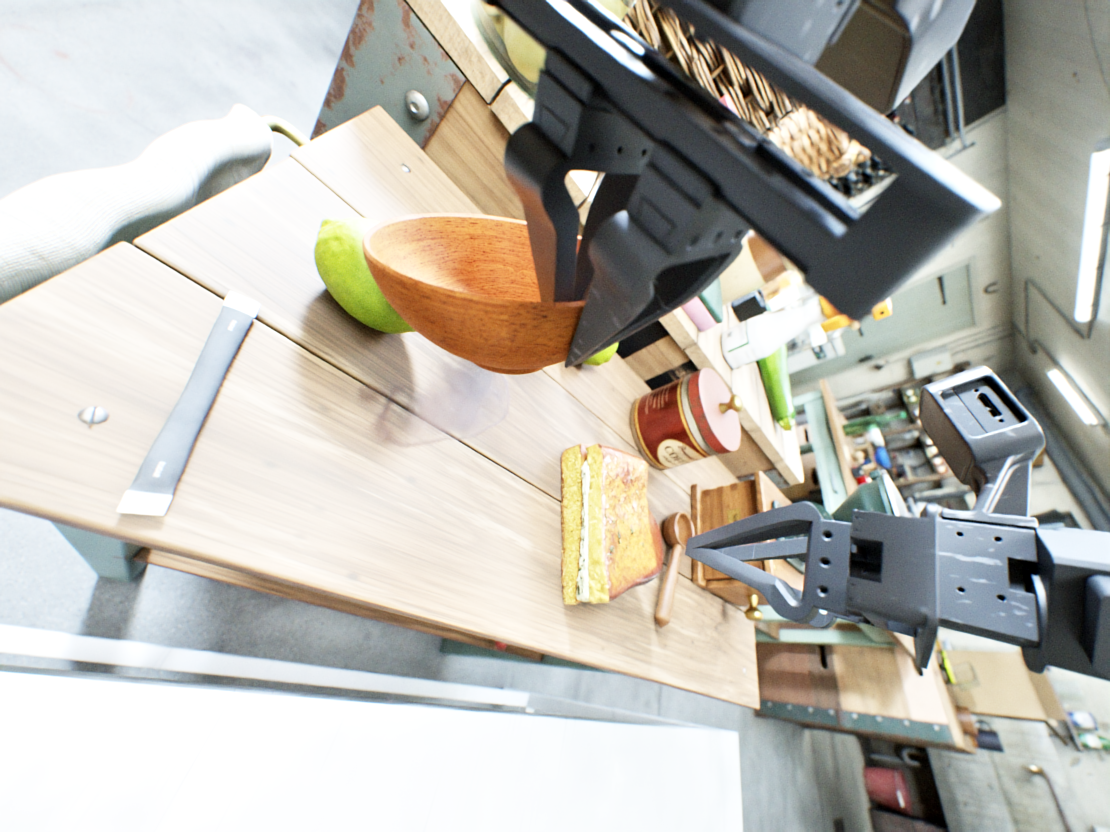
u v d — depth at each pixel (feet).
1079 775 8.948
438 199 1.034
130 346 0.520
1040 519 11.835
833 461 6.118
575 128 0.327
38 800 0.563
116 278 0.529
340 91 1.030
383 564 0.678
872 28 0.377
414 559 0.721
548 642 0.894
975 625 0.495
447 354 0.911
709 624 1.477
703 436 1.291
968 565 0.523
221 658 1.861
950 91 8.652
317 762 0.799
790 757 7.157
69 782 0.586
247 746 0.732
